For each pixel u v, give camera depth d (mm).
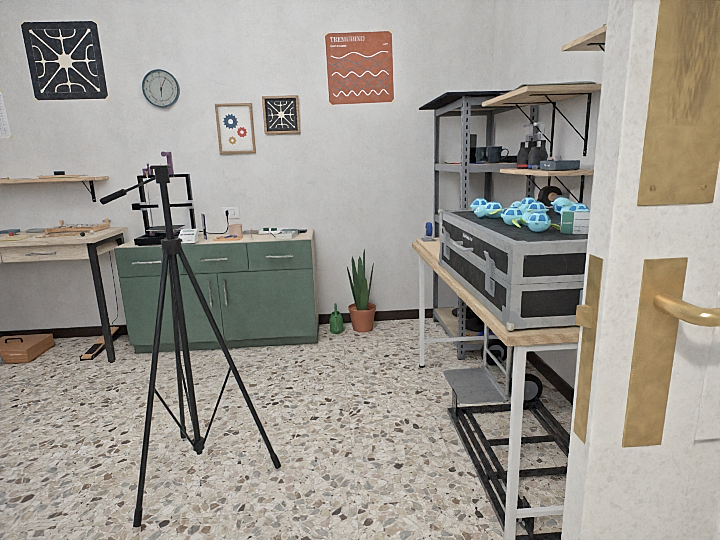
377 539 1490
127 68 2961
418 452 1921
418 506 1624
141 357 2965
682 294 438
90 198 3139
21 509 1674
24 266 3218
